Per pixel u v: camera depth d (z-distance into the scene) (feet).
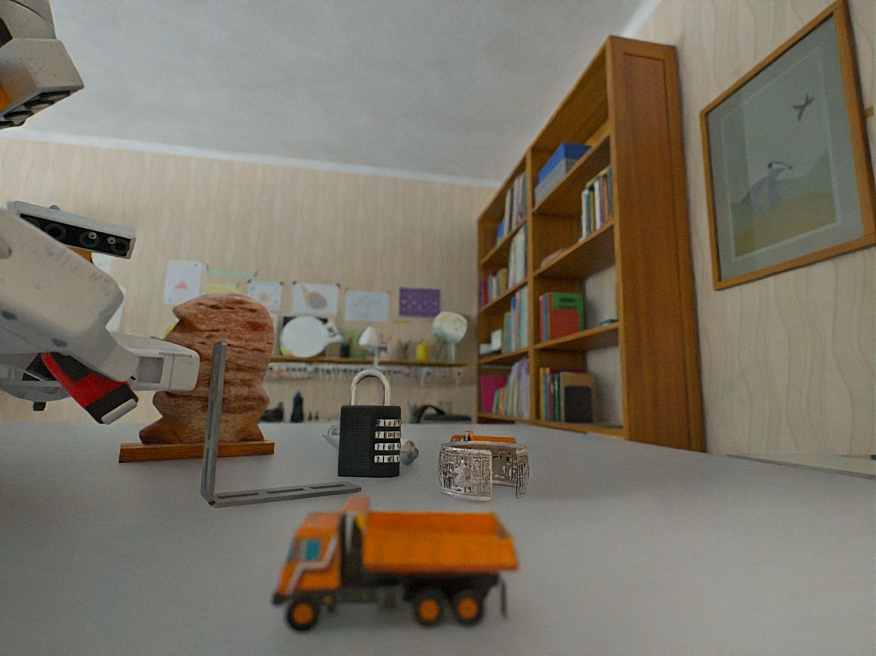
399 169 11.034
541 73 7.698
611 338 6.033
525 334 7.861
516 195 8.652
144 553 0.636
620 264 5.075
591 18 6.564
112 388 0.914
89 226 1.374
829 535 0.775
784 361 4.109
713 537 0.756
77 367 0.869
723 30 4.983
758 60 4.520
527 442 2.369
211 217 10.148
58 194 9.619
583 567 0.612
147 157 10.077
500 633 0.436
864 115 3.522
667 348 5.037
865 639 0.433
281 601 0.431
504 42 7.039
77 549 0.646
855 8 3.630
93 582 0.535
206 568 0.586
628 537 0.750
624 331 4.952
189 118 9.113
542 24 6.686
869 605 0.506
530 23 6.672
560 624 0.456
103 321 0.702
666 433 4.881
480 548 0.459
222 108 8.779
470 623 0.448
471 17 6.584
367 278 10.613
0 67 0.799
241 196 10.343
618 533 0.771
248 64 7.594
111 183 9.853
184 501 0.948
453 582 0.477
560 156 6.917
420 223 11.062
